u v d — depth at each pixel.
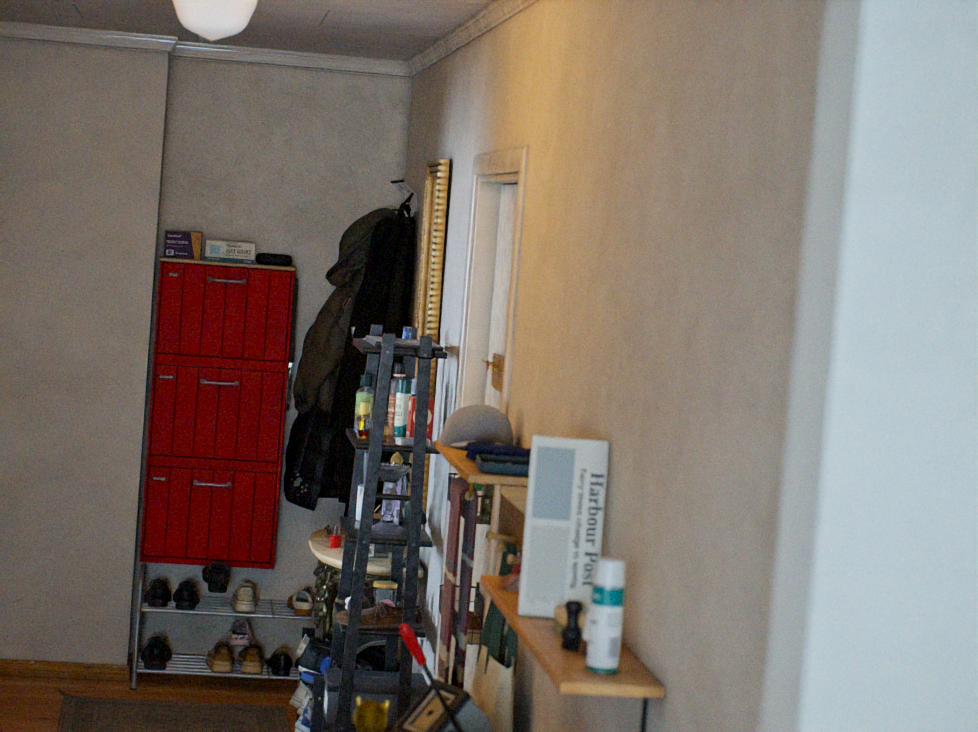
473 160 6.179
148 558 8.194
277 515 8.427
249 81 8.283
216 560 8.230
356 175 8.366
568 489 3.953
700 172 3.399
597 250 4.233
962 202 1.839
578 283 4.418
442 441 5.025
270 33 7.506
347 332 8.020
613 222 4.088
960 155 1.835
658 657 3.457
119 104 8.009
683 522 3.350
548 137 4.938
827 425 1.838
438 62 7.456
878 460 1.846
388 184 8.385
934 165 1.833
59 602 8.121
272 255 8.221
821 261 1.889
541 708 4.506
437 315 6.830
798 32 2.885
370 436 6.195
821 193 1.904
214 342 8.163
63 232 8.018
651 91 3.820
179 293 8.132
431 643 6.497
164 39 7.987
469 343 6.158
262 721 7.666
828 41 1.915
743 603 2.963
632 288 3.867
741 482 3.018
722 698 3.040
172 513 8.192
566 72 4.750
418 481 6.209
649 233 3.753
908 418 1.847
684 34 3.584
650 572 3.559
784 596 1.932
